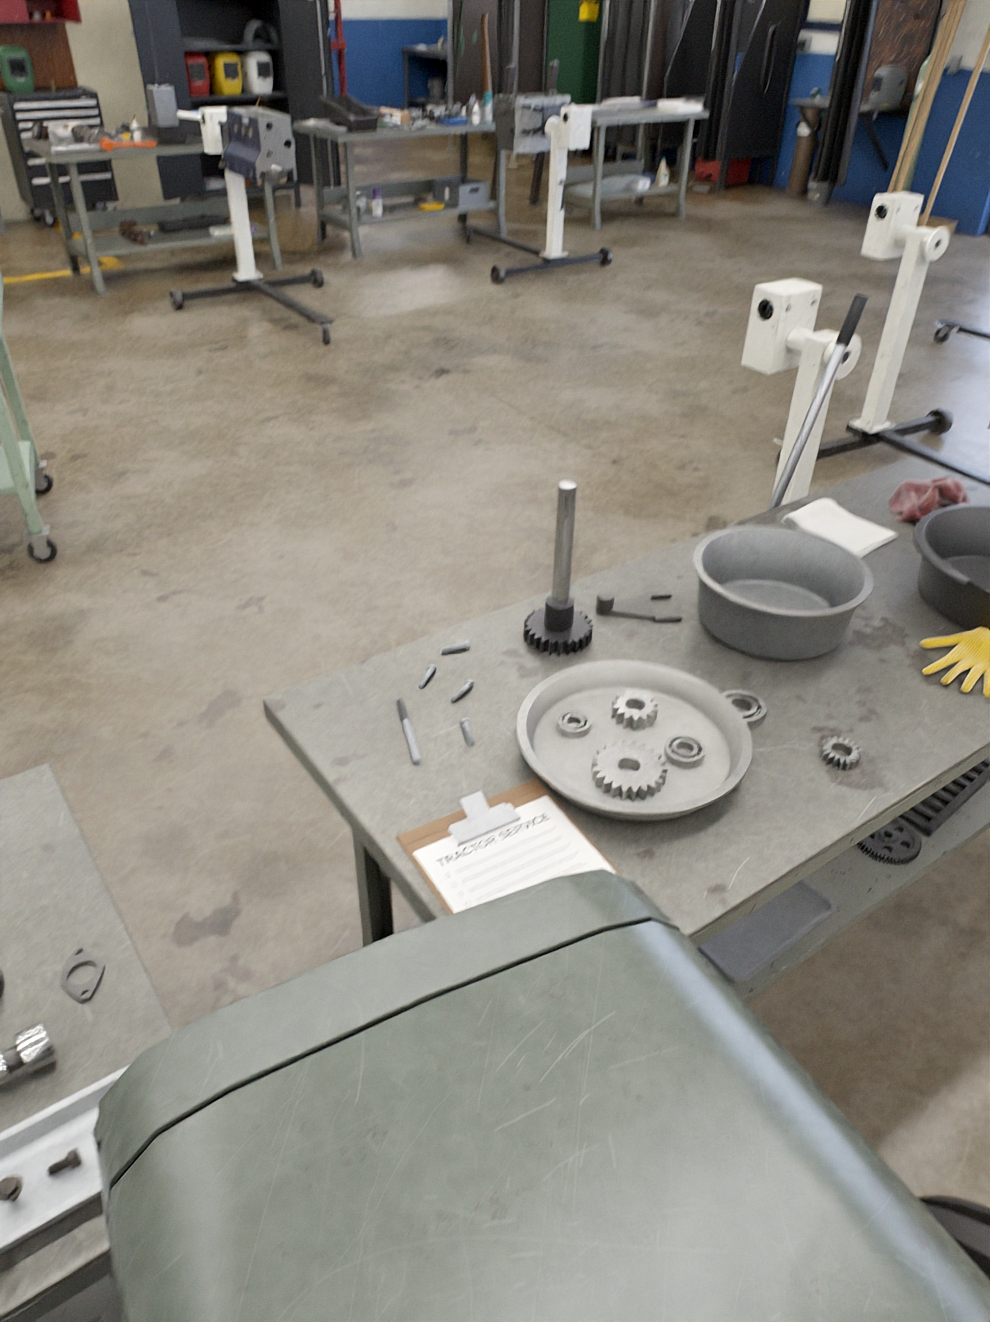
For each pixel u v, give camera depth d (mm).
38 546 3443
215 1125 626
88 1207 912
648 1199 571
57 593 3333
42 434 4437
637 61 9859
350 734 1477
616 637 1705
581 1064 650
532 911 776
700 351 5583
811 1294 528
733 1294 527
